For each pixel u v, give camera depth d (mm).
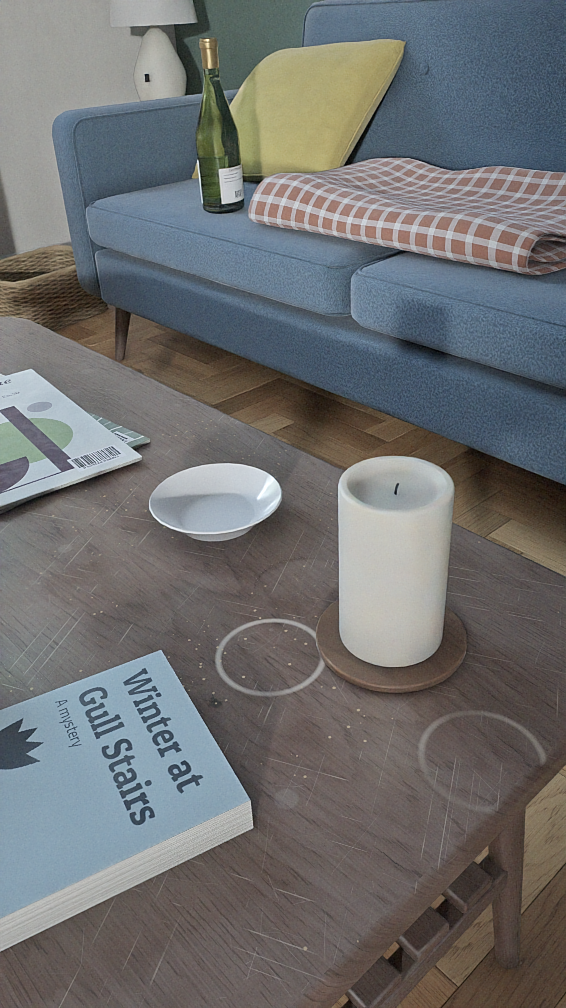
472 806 419
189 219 1584
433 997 734
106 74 2598
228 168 1531
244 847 405
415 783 433
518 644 522
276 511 672
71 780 416
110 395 891
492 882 662
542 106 1627
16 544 647
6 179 2508
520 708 475
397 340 1307
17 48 2388
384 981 585
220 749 459
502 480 1508
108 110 1826
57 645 541
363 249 1355
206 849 403
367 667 502
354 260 1328
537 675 498
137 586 592
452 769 440
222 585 589
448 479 468
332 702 486
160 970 354
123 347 2094
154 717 451
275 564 608
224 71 2596
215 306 1610
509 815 425
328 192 1378
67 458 752
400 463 491
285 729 469
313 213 1373
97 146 1815
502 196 1396
